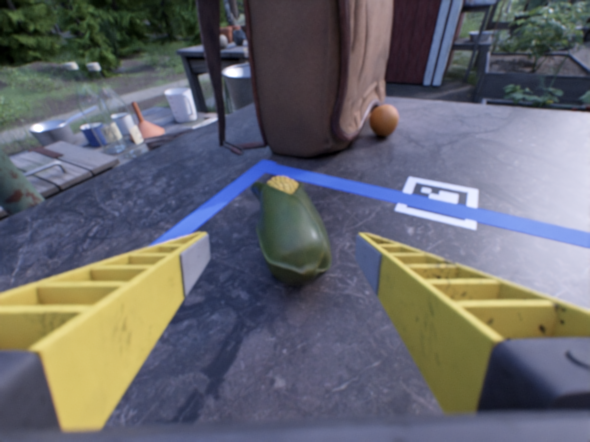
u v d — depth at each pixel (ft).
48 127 3.941
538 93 7.810
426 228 0.906
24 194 2.096
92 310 0.199
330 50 1.024
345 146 1.354
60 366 0.168
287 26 0.993
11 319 0.199
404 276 0.300
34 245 0.949
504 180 1.107
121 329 0.230
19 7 21.719
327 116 1.179
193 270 0.399
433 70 11.603
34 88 14.289
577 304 0.661
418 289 0.268
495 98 8.357
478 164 1.220
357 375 0.564
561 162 1.194
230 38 5.729
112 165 3.070
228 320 0.679
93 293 0.247
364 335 0.630
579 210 0.935
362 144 1.456
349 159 1.328
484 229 0.886
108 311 0.213
